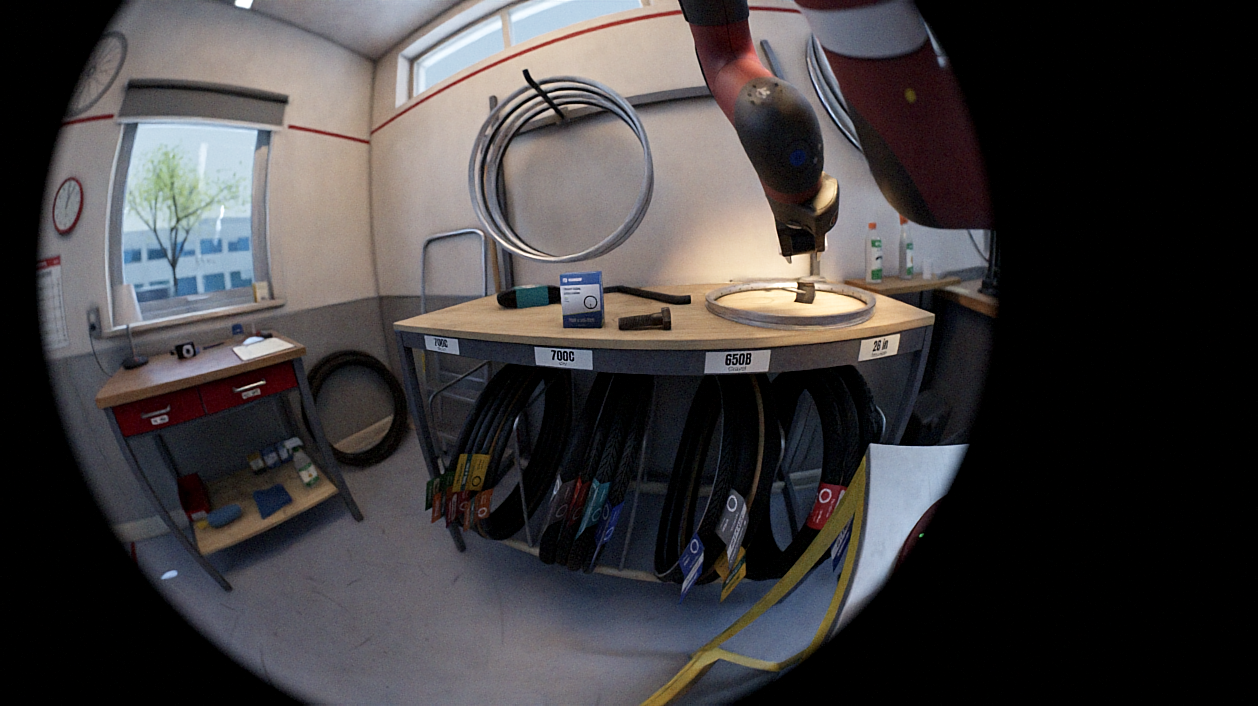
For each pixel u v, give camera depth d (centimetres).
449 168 137.4
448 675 20.9
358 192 165.9
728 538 27.5
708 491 72.8
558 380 113.1
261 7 72.8
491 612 49.4
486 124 94.3
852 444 23.0
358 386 157.5
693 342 37.9
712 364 36.7
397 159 157.2
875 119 6.2
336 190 151.4
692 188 86.3
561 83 104.1
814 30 6.5
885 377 44.2
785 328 32.2
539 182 114.7
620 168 98.1
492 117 93.1
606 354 45.3
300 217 131.1
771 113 15.9
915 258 34.9
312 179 136.4
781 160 18.0
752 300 53.2
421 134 145.5
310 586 43.0
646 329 46.6
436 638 36.0
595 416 55.2
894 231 42.0
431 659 26.6
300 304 130.2
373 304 174.6
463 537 86.2
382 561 67.4
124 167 35.7
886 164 7.3
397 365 177.4
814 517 20.6
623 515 90.0
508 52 113.8
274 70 100.9
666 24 77.9
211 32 53.8
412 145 149.8
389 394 177.9
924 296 31.3
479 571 68.4
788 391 65.0
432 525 92.1
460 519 60.7
